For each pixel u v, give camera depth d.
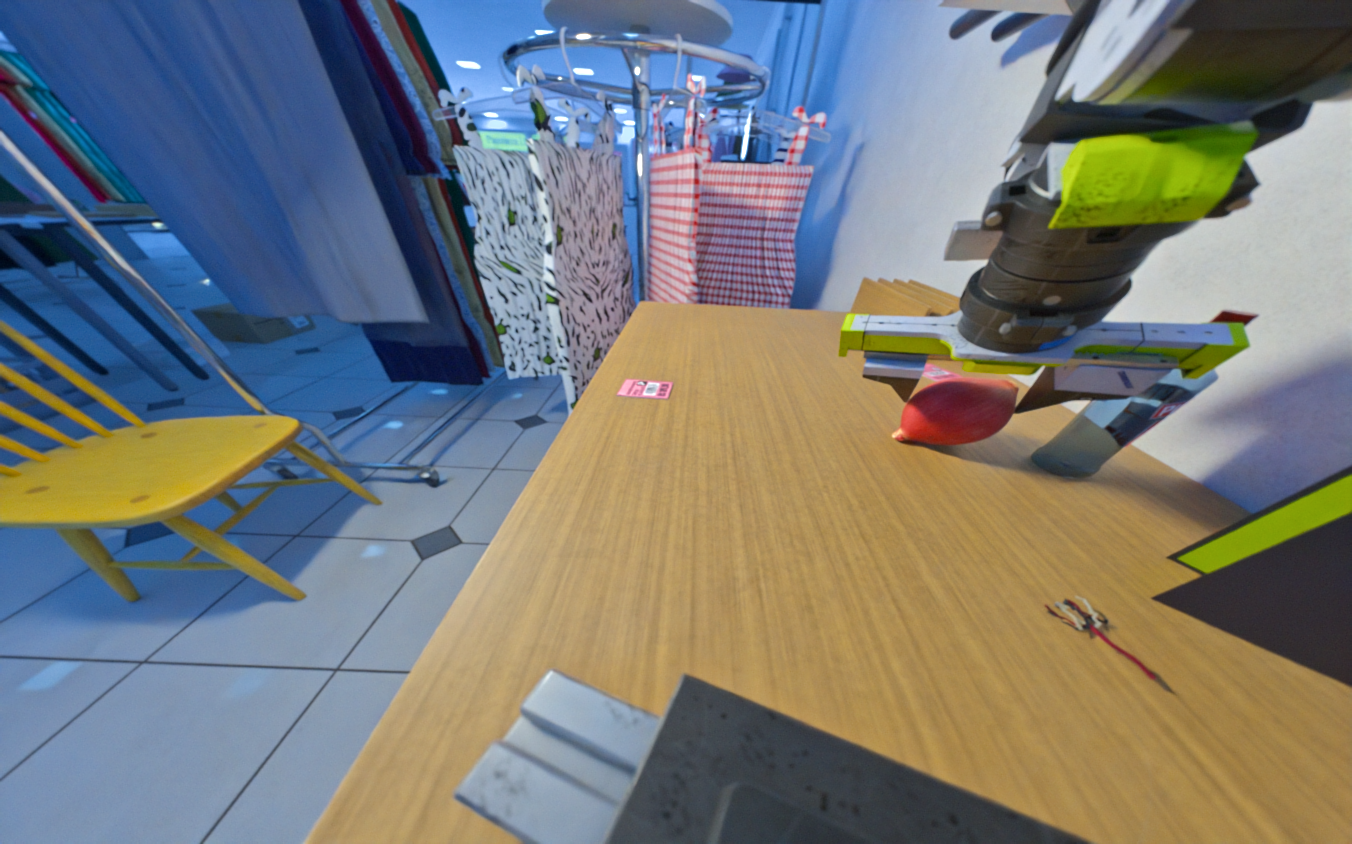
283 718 0.753
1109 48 0.121
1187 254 0.325
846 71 1.197
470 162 0.977
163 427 0.922
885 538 0.236
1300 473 0.257
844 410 0.383
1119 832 0.127
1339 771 0.144
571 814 0.099
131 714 0.746
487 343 1.786
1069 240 0.153
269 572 0.895
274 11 0.735
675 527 0.235
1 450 1.412
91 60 0.775
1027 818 0.099
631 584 0.199
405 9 1.148
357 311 1.132
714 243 1.155
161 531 1.129
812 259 1.389
